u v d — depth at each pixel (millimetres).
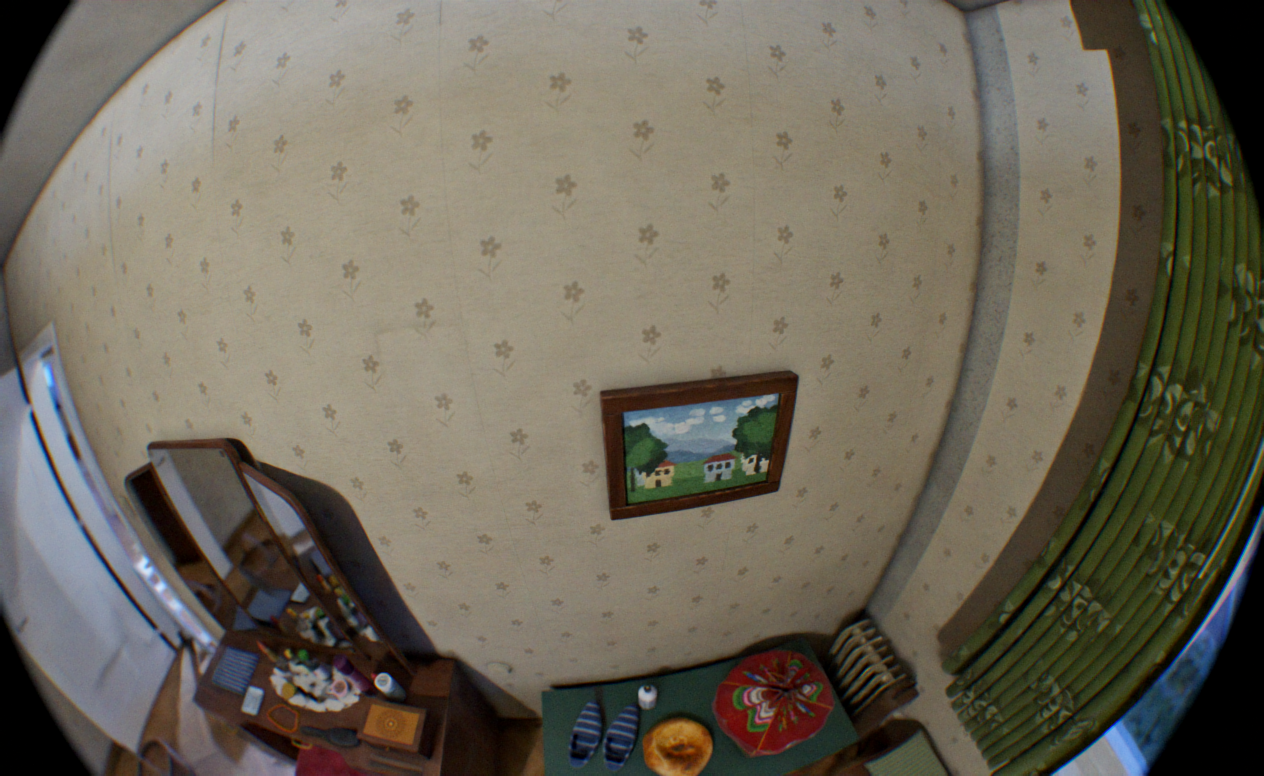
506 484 763
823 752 726
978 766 428
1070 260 451
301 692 679
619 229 613
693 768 746
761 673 952
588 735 858
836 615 1229
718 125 565
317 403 639
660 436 742
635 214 607
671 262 646
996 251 670
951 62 525
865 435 866
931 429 914
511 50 475
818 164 608
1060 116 349
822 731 797
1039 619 366
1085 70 217
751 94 548
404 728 657
